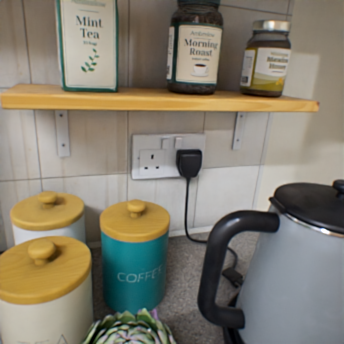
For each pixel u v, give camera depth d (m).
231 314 0.353
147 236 0.379
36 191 0.501
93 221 0.558
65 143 0.485
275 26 0.440
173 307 0.442
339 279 0.277
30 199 0.445
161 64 0.496
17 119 0.452
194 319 0.423
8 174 0.476
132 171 0.537
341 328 0.290
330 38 0.601
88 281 0.319
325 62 0.618
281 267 0.305
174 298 0.459
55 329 0.293
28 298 0.269
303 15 0.562
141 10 0.456
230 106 0.417
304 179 0.720
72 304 0.298
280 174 0.688
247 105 0.425
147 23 0.466
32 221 0.387
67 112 0.473
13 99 0.322
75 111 0.476
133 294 0.409
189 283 0.492
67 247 0.340
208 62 0.416
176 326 0.410
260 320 0.331
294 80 0.608
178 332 0.401
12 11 0.402
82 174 0.518
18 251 0.327
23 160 0.476
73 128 0.485
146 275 0.403
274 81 0.462
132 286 0.404
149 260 0.396
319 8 0.568
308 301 0.291
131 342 0.244
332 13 0.582
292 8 0.540
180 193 0.602
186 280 0.498
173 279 0.499
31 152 0.476
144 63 0.486
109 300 0.427
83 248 0.340
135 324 0.275
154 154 0.537
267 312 0.322
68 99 0.341
